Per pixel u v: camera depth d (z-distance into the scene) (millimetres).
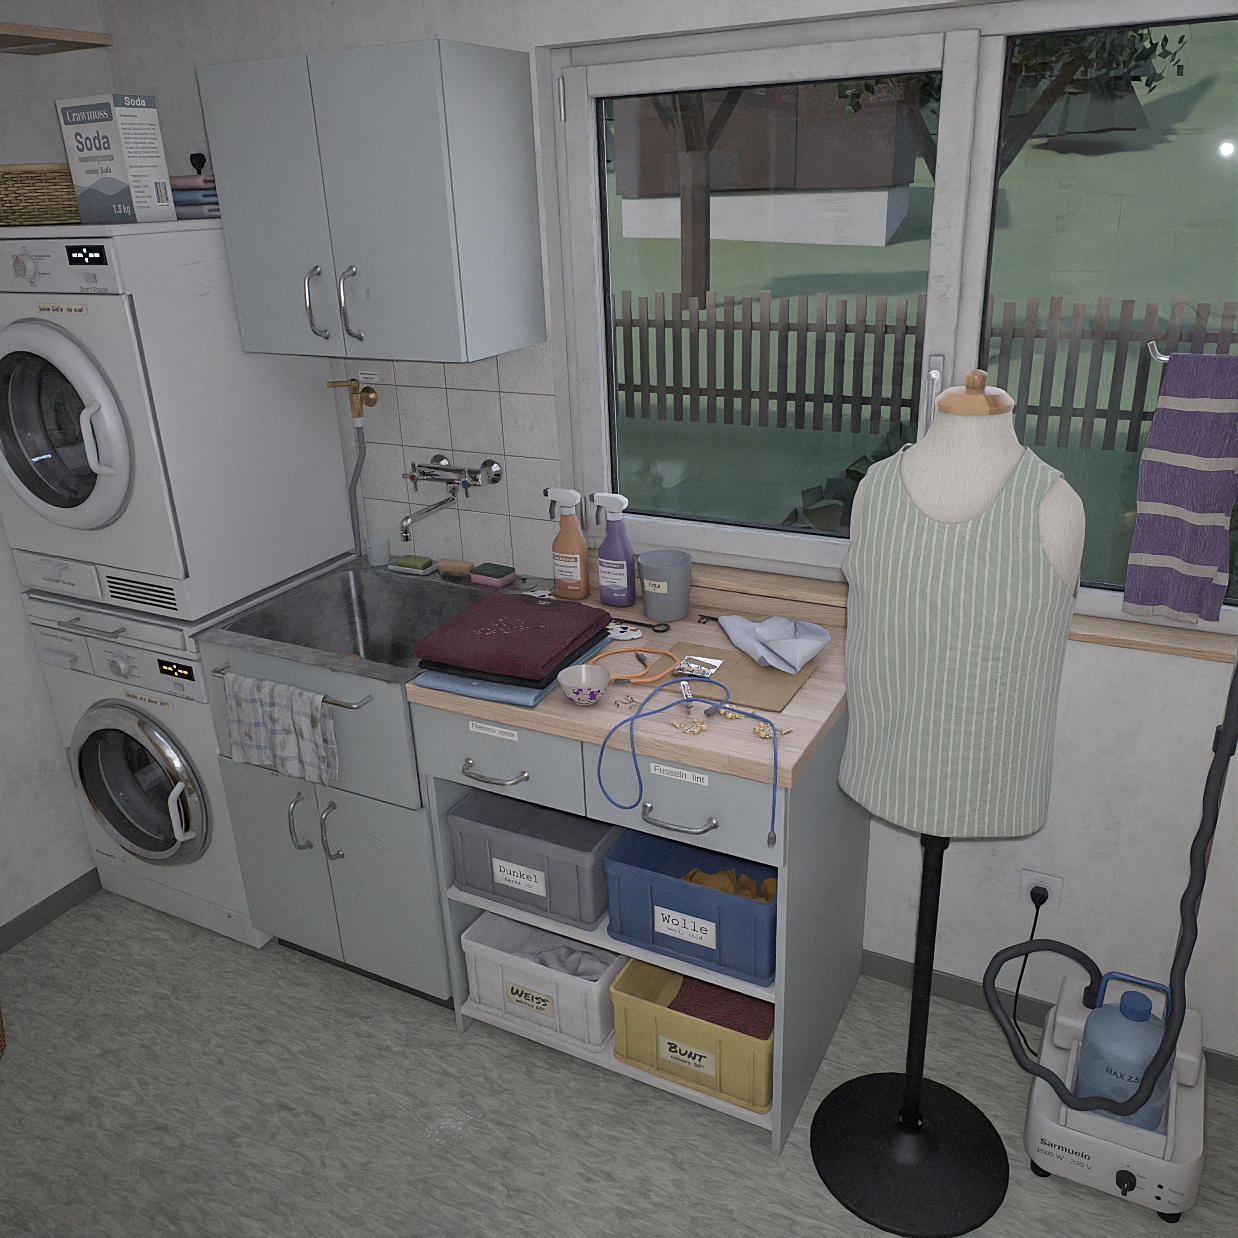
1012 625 1519
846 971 2400
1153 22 1715
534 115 2178
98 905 2910
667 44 2058
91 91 2621
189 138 2617
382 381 2604
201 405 2292
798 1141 2118
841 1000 2397
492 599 2225
